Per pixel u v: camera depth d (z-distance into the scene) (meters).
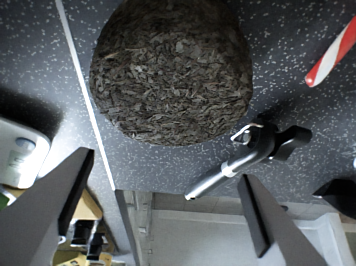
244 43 0.155
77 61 0.206
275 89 0.222
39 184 0.073
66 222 0.071
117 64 0.140
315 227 2.943
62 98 0.242
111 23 0.144
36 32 0.188
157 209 2.916
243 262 2.662
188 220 2.881
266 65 0.202
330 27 0.175
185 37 0.126
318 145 0.285
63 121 0.270
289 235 0.079
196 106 0.164
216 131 0.184
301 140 0.220
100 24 0.181
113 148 0.308
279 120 0.254
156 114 0.172
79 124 0.273
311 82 0.200
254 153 0.232
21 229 0.060
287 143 0.229
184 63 0.138
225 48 0.132
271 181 0.357
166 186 0.384
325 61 0.185
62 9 0.173
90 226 0.540
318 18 0.171
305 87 0.219
